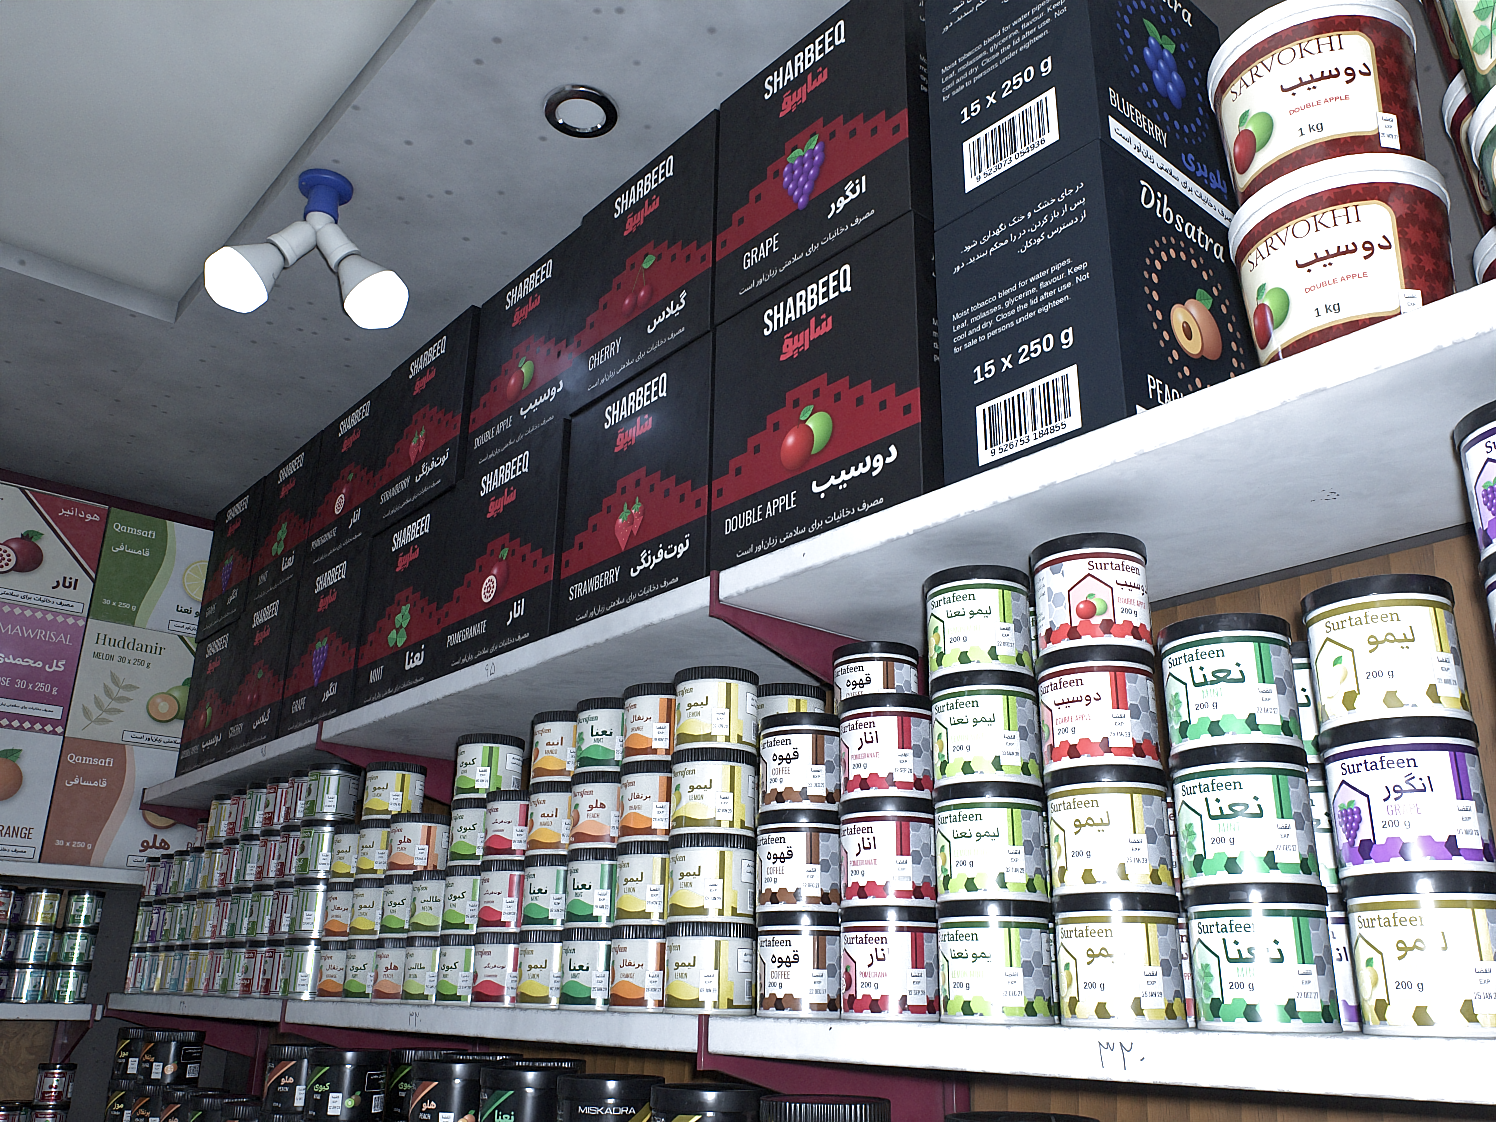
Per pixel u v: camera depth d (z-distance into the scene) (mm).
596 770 1213
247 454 2436
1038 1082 1064
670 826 1095
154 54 1449
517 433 1524
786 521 1067
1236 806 697
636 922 1103
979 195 982
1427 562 914
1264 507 860
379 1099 1547
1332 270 725
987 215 970
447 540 1599
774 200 1190
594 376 1388
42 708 2297
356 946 1526
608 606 1260
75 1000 2210
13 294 1883
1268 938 670
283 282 1841
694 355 1242
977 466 917
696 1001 1018
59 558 2379
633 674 1335
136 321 1955
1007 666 869
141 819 2359
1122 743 779
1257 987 665
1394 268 714
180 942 2045
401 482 1754
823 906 954
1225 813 699
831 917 952
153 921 2178
